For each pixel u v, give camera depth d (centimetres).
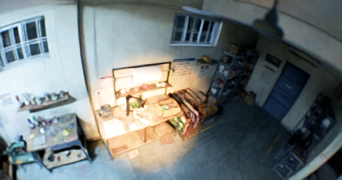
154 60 252.4
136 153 260.1
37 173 151.3
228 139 333.7
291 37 126.0
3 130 115.9
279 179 234.0
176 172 242.9
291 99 376.1
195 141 315.5
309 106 317.8
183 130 301.2
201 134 336.6
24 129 150.6
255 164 273.0
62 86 172.9
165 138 308.3
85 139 248.8
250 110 458.9
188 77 335.7
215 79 401.8
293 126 374.5
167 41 243.8
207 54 326.8
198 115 319.0
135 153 258.9
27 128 154.7
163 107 265.2
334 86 233.5
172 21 224.3
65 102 188.8
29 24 180.0
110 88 230.9
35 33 202.4
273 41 389.3
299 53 320.5
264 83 456.7
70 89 177.5
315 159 156.0
